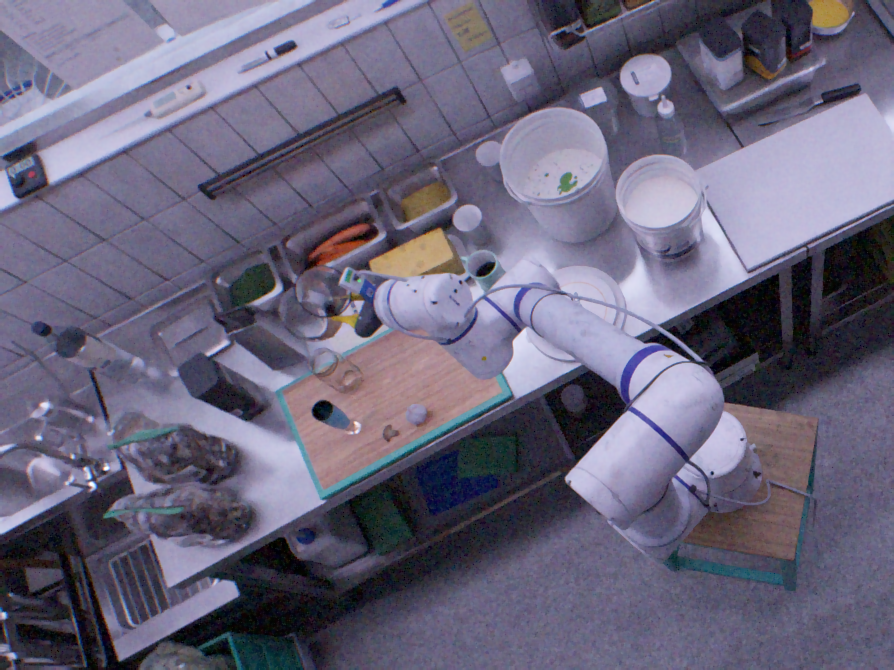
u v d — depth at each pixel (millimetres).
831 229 2099
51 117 1622
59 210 1693
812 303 2523
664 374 1230
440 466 2636
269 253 2006
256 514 1955
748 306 2785
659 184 2019
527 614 2752
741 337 2712
